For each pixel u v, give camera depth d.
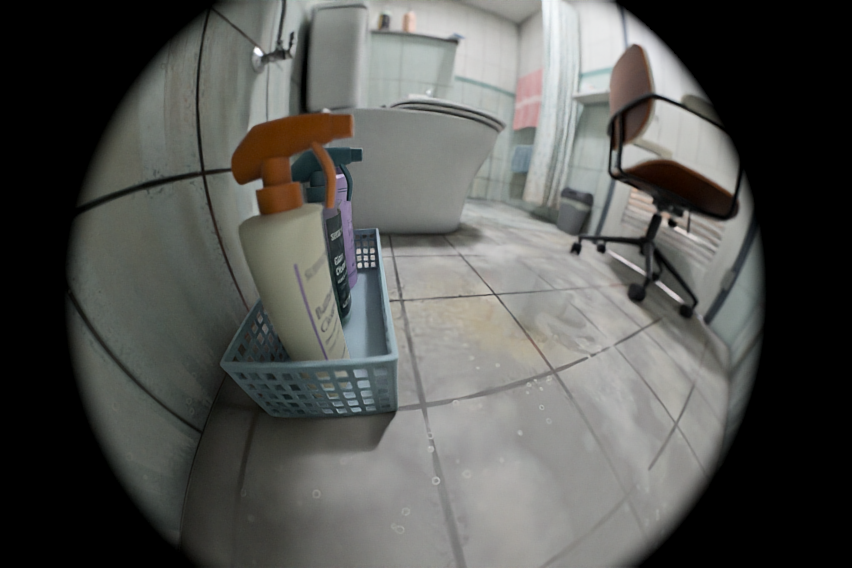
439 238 0.686
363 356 0.246
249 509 0.078
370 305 0.337
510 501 0.110
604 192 0.840
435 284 0.419
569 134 0.905
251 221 0.095
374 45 0.523
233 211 0.213
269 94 0.215
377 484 0.128
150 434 0.051
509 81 1.225
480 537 0.086
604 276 0.555
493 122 0.467
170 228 0.105
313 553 0.064
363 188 0.570
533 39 0.755
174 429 0.080
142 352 0.069
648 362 0.221
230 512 0.066
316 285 0.132
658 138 0.367
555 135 0.887
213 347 0.172
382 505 0.112
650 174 0.297
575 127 0.861
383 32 0.474
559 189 1.156
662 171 0.246
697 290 0.351
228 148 0.168
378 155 0.499
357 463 0.142
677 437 0.089
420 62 0.615
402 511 0.109
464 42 0.961
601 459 0.120
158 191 0.079
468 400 0.207
